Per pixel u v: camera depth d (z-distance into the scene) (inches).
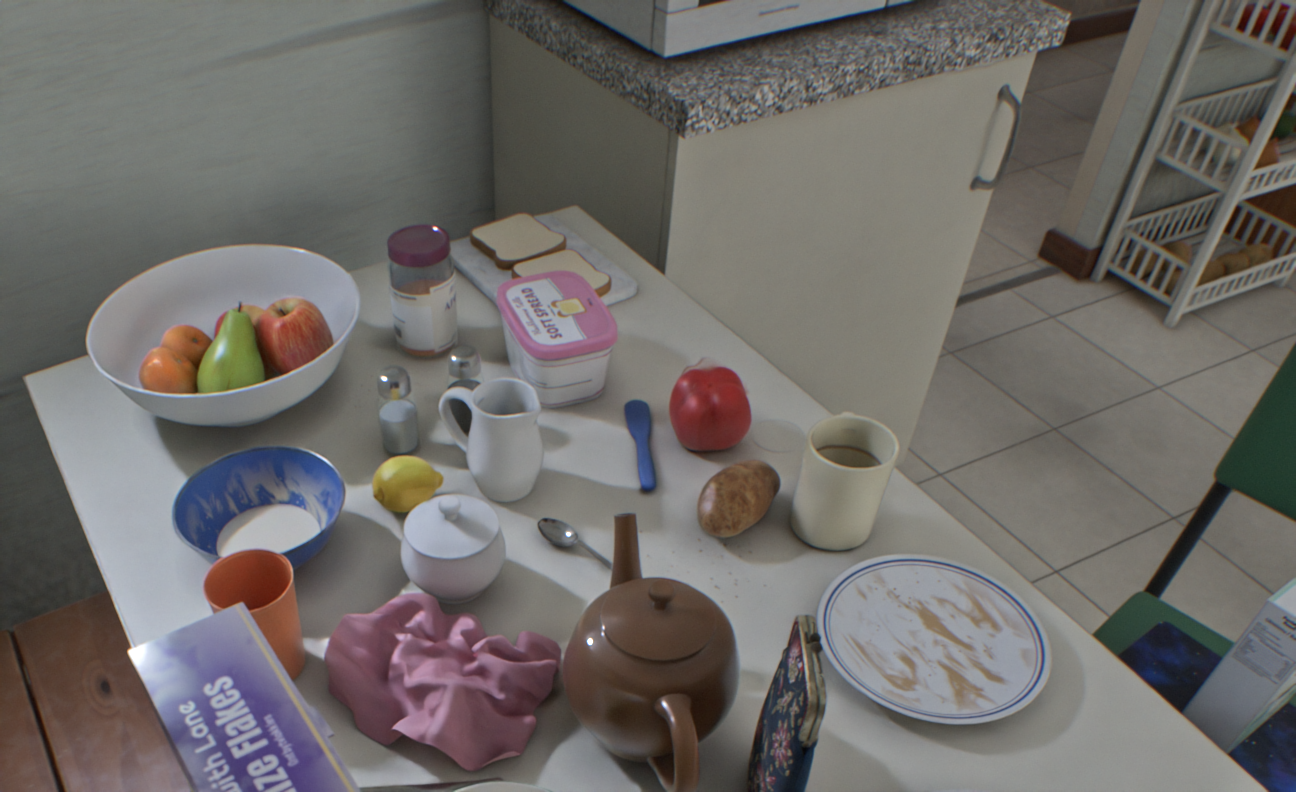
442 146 63.46
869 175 55.05
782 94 47.77
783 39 50.20
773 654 35.11
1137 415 88.00
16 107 51.63
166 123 55.48
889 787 31.81
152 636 37.06
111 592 38.61
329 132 59.79
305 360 42.33
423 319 44.34
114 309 43.72
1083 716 32.99
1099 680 33.81
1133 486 82.74
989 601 35.37
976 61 51.13
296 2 53.90
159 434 43.94
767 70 48.00
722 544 38.29
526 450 38.21
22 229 56.08
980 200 60.06
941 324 66.76
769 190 52.91
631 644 29.24
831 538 37.21
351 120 59.84
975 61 51.10
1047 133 119.76
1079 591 76.28
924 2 52.71
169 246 60.49
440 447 42.38
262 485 39.94
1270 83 90.98
